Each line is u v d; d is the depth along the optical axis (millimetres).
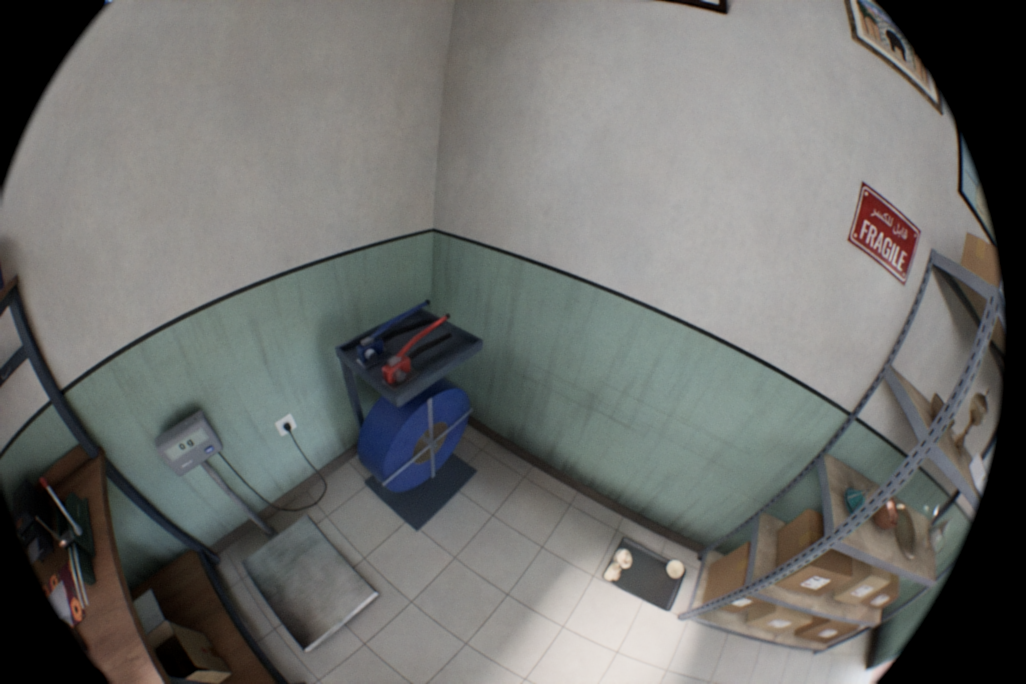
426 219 1347
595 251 1009
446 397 1225
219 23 273
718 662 649
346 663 699
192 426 643
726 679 543
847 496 460
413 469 1246
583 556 1258
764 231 638
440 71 968
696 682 593
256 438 1011
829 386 622
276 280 884
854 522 333
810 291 598
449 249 1403
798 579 527
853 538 350
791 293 645
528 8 675
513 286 1280
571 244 1051
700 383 952
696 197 731
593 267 1039
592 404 1285
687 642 800
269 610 783
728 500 1016
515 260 1220
